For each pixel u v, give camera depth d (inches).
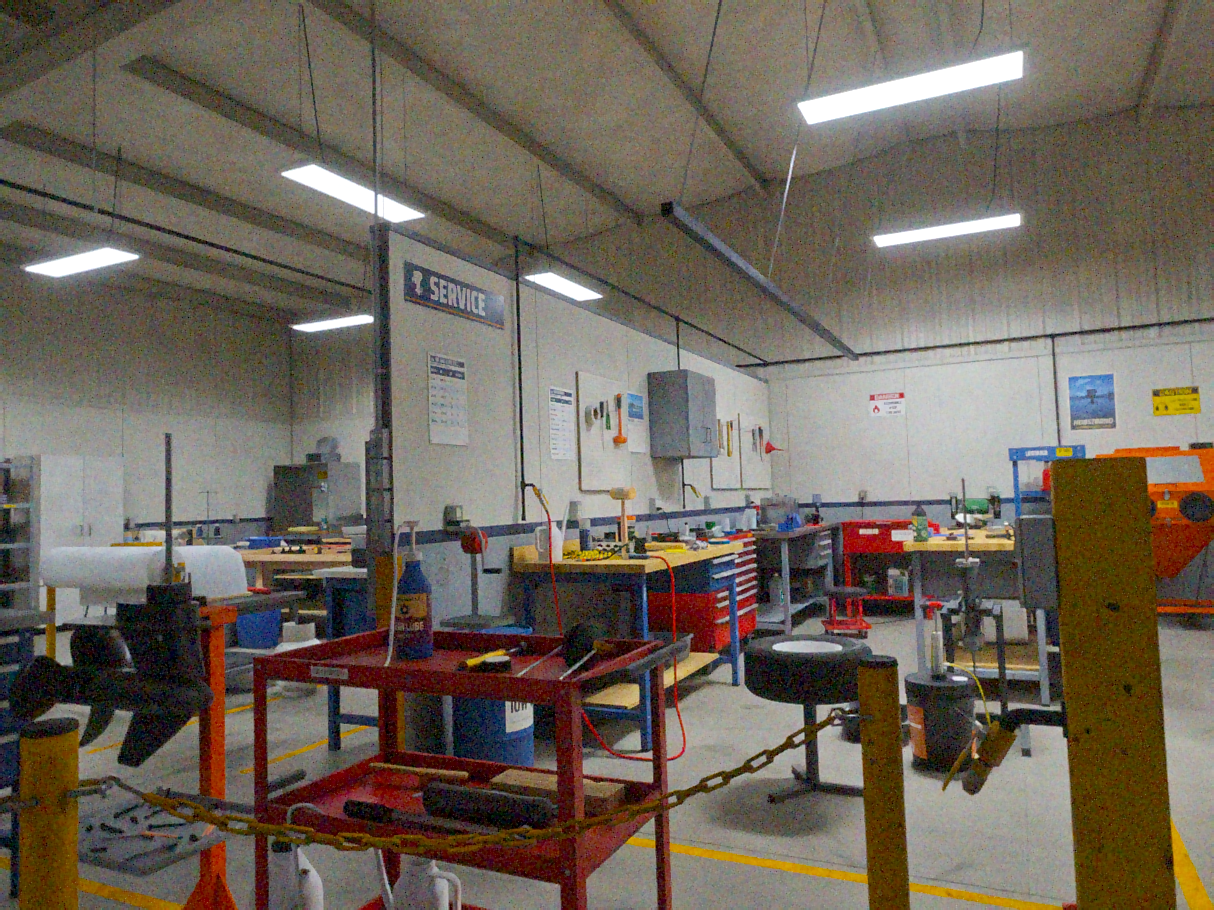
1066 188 313.88
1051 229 316.32
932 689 142.36
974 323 326.71
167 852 79.43
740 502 316.76
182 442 419.48
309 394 478.71
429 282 151.92
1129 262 304.87
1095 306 309.08
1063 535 40.81
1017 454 304.90
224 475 440.74
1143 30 252.85
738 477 312.68
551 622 184.99
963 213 329.14
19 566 344.04
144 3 191.59
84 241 333.63
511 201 351.76
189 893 106.08
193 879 110.07
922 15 249.11
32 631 109.66
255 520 457.14
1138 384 301.92
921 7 244.95
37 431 357.32
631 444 228.65
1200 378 293.88
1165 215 300.48
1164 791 38.66
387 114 271.09
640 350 238.10
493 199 347.94
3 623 105.14
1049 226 316.43
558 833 37.80
